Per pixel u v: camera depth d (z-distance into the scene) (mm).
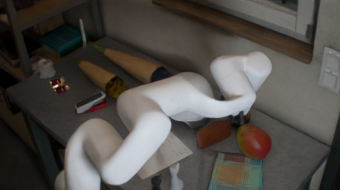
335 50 1249
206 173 1381
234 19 1555
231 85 980
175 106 921
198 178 1366
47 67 1858
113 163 839
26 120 1929
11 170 2596
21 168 2607
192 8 1650
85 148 920
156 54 1968
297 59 1346
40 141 2002
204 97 933
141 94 890
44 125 1642
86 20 2292
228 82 985
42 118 1664
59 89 1775
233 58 1006
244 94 966
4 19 1879
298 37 1408
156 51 1956
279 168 1373
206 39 1668
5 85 2706
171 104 913
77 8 2300
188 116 1519
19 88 1847
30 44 2343
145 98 880
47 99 1766
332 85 1307
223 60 1001
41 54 2249
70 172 913
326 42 1263
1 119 3025
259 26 1502
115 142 882
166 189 1337
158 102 898
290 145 1455
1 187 2480
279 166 1380
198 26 1663
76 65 1967
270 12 1416
